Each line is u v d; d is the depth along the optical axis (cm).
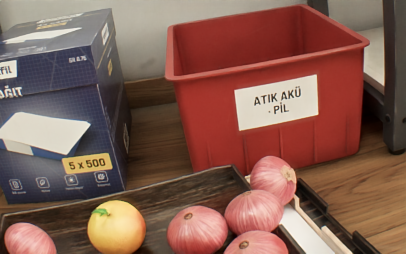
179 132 82.2
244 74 57.7
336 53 58.3
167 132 82.8
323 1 91.9
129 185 64.6
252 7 96.6
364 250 40.0
